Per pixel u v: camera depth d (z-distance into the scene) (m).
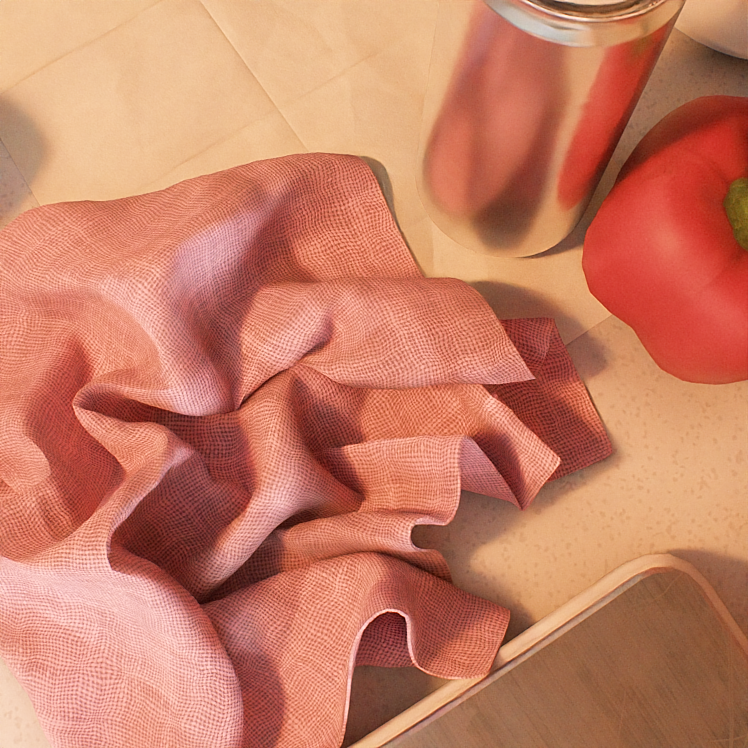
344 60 0.412
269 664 0.350
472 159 0.330
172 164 0.399
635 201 0.333
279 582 0.355
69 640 0.347
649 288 0.334
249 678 0.352
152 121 0.403
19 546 0.330
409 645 0.333
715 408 0.384
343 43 0.414
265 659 0.349
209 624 0.336
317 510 0.365
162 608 0.326
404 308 0.356
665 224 0.324
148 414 0.374
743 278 0.323
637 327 0.357
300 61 0.411
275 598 0.352
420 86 0.410
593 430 0.379
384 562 0.346
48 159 0.398
